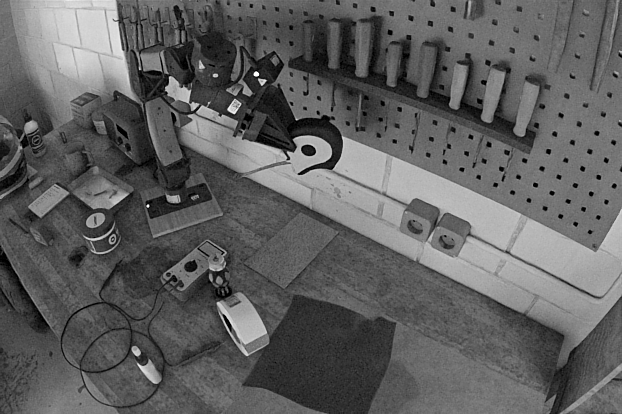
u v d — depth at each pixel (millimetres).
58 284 892
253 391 712
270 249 997
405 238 955
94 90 1655
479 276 860
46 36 1771
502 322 808
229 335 813
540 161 603
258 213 1103
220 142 1225
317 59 782
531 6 469
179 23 944
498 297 851
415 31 633
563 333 758
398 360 758
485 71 590
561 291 716
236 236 1037
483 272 848
